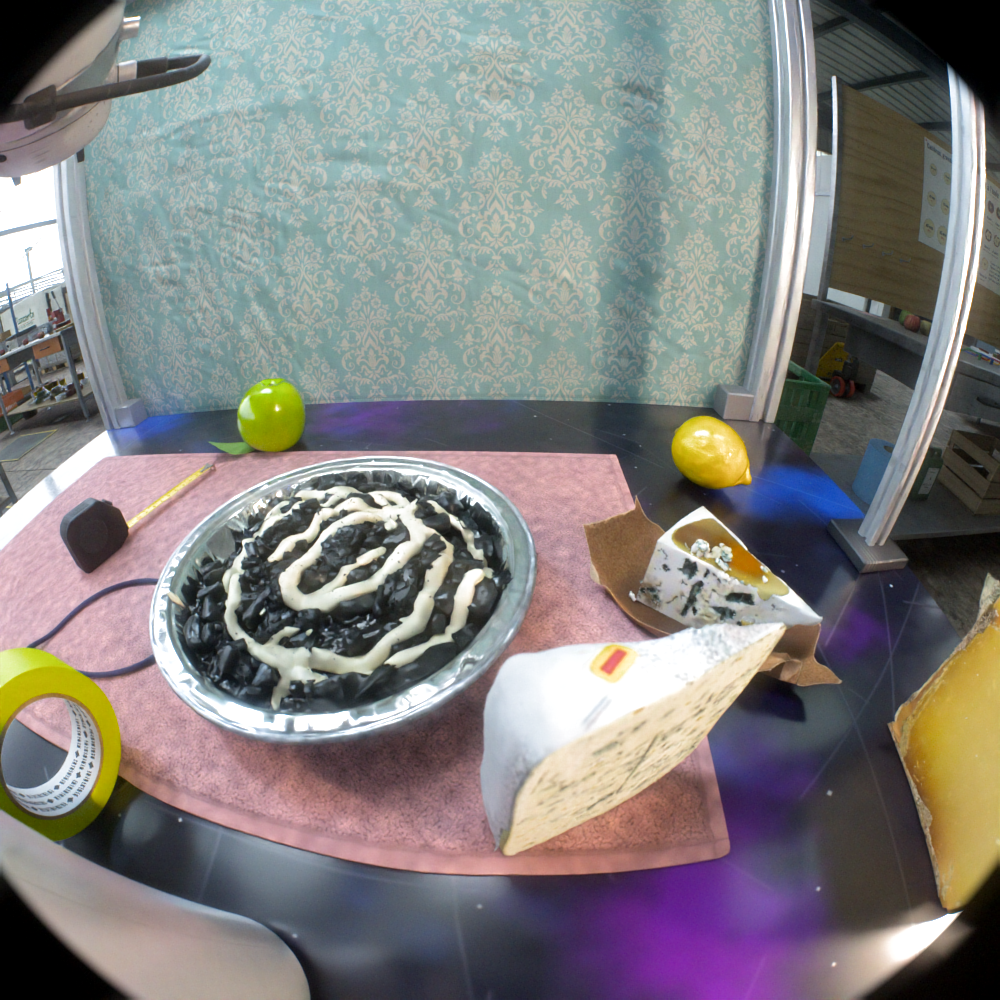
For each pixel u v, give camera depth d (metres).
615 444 0.447
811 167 0.323
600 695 0.091
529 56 0.318
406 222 0.432
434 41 0.307
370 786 0.165
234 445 0.431
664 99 0.334
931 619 0.219
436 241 0.445
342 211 0.423
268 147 0.371
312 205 0.417
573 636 0.240
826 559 0.287
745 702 0.197
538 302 0.482
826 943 0.082
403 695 0.162
